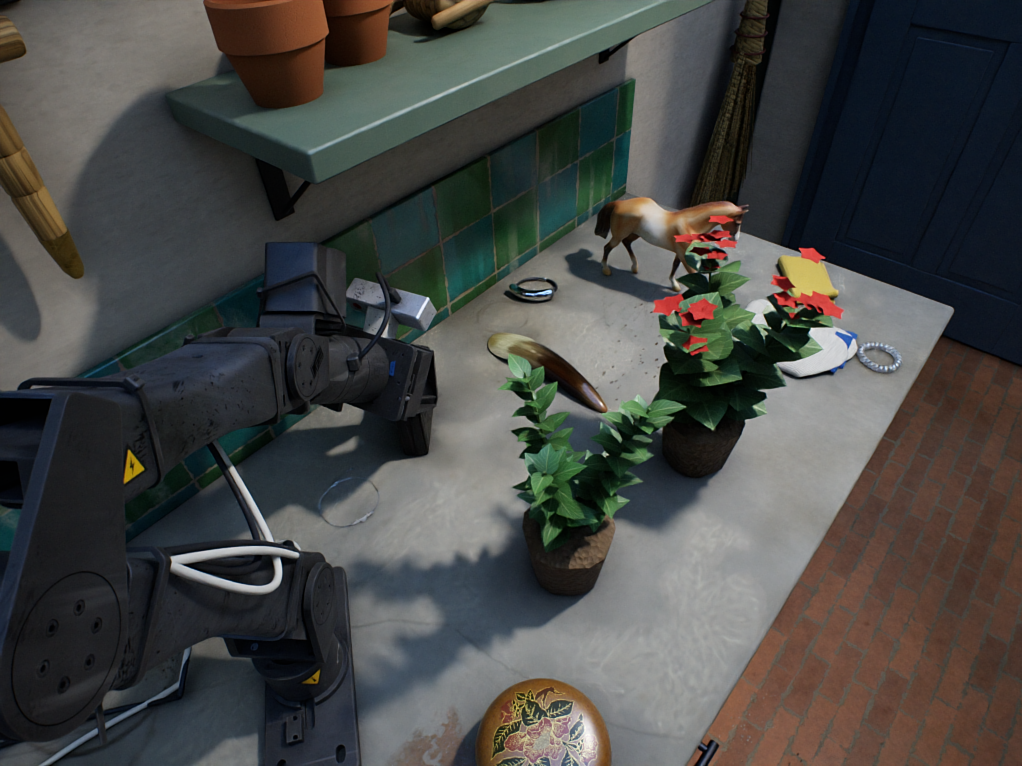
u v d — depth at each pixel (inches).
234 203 23.25
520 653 22.03
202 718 20.87
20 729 7.97
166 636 11.51
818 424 28.80
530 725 18.57
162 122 20.08
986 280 76.37
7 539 21.87
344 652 21.60
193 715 20.95
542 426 19.73
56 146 18.14
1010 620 56.28
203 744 20.28
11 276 18.74
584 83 35.96
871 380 30.63
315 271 19.25
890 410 29.20
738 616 22.59
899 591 58.92
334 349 20.90
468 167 31.40
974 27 63.50
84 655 9.14
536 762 17.85
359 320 30.43
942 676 53.21
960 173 71.85
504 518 26.02
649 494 26.52
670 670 21.36
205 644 22.71
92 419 9.29
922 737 49.94
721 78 48.75
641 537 25.09
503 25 22.96
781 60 81.19
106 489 9.61
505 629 22.67
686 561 24.24
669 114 45.07
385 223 28.90
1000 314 77.34
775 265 37.79
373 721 20.62
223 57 20.59
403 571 24.50
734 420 25.27
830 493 26.11
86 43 17.54
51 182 18.46
